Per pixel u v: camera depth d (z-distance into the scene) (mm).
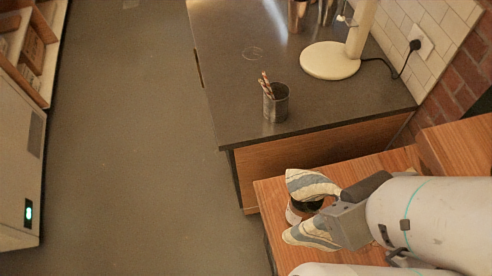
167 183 1904
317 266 219
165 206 1830
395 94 1103
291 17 1197
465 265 226
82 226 1766
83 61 2459
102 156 2006
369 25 1008
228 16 1334
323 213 432
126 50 2501
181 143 2045
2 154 1510
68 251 1687
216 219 1786
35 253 1676
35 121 1914
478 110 803
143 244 1714
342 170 937
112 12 2778
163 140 2059
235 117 1065
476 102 804
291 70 1167
